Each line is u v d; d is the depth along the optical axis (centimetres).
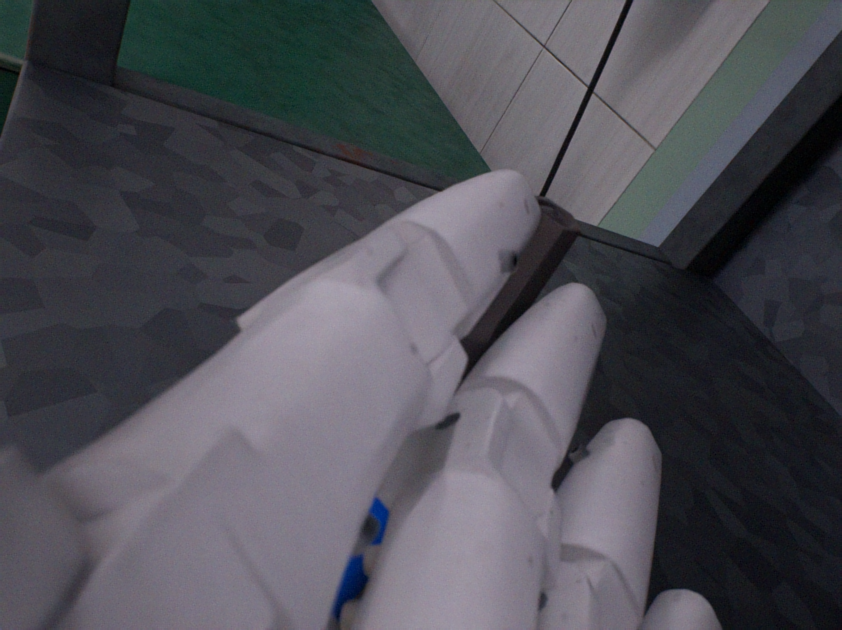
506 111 82.3
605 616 6.5
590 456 8.6
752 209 48.5
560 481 23.5
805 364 45.2
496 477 5.4
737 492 28.9
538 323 8.1
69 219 21.6
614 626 6.7
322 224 29.3
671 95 60.4
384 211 33.3
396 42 100.3
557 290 9.4
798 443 36.1
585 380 8.0
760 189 47.2
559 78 74.5
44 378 16.6
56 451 15.3
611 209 64.7
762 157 47.0
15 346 16.9
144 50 55.3
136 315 19.8
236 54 64.7
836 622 25.1
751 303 49.2
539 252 10.0
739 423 34.4
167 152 27.6
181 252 23.0
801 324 45.8
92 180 23.7
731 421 34.1
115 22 28.0
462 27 94.9
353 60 82.3
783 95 51.1
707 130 56.6
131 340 18.9
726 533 26.1
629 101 64.7
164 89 32.7
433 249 6.2
